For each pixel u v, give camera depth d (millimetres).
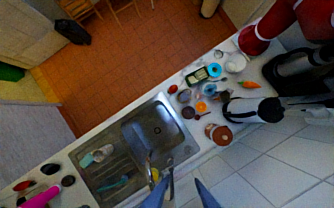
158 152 691
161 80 1539
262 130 515
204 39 1529
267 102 384
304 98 544
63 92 1588
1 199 643
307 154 311
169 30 1549
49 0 1245
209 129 541
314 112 371
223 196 346
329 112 357
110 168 624
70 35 1395
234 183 363
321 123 360
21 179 641
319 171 263
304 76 506
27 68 1582
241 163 418
